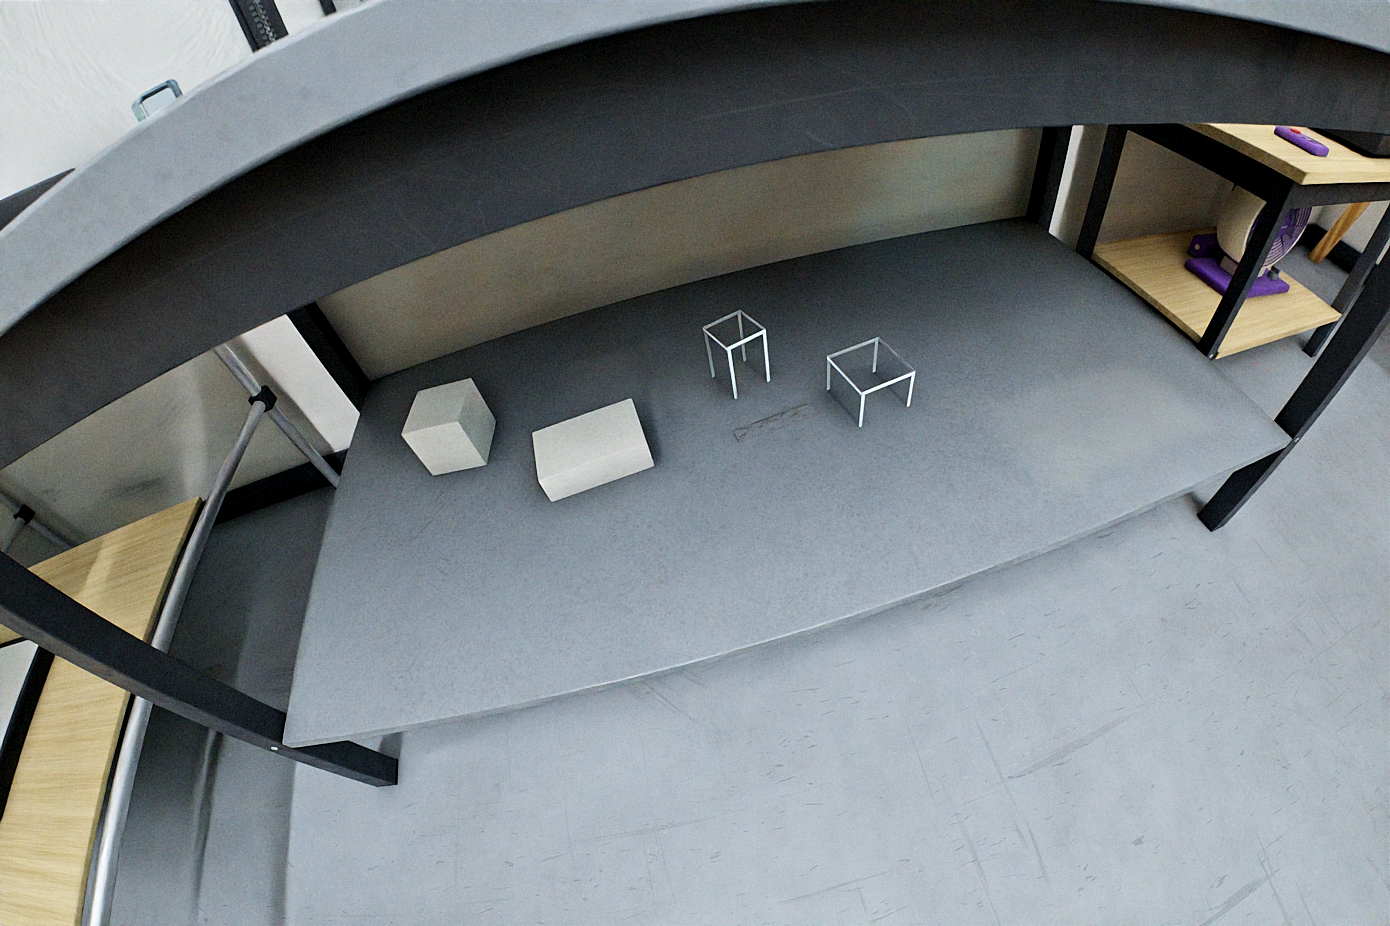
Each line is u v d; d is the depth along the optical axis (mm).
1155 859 467
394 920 546
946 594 753
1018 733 608
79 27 183
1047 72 177
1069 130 806
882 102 180
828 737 654
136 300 156
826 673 710
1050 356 703
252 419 817
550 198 184
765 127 181
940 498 583
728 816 608
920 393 692
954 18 158
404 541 661
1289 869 401
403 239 179
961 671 677
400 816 642
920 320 792
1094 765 559
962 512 567
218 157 115
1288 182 535
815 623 515
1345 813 411
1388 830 373
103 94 220
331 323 859
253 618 904
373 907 557
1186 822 482
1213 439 564
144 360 174
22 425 167
